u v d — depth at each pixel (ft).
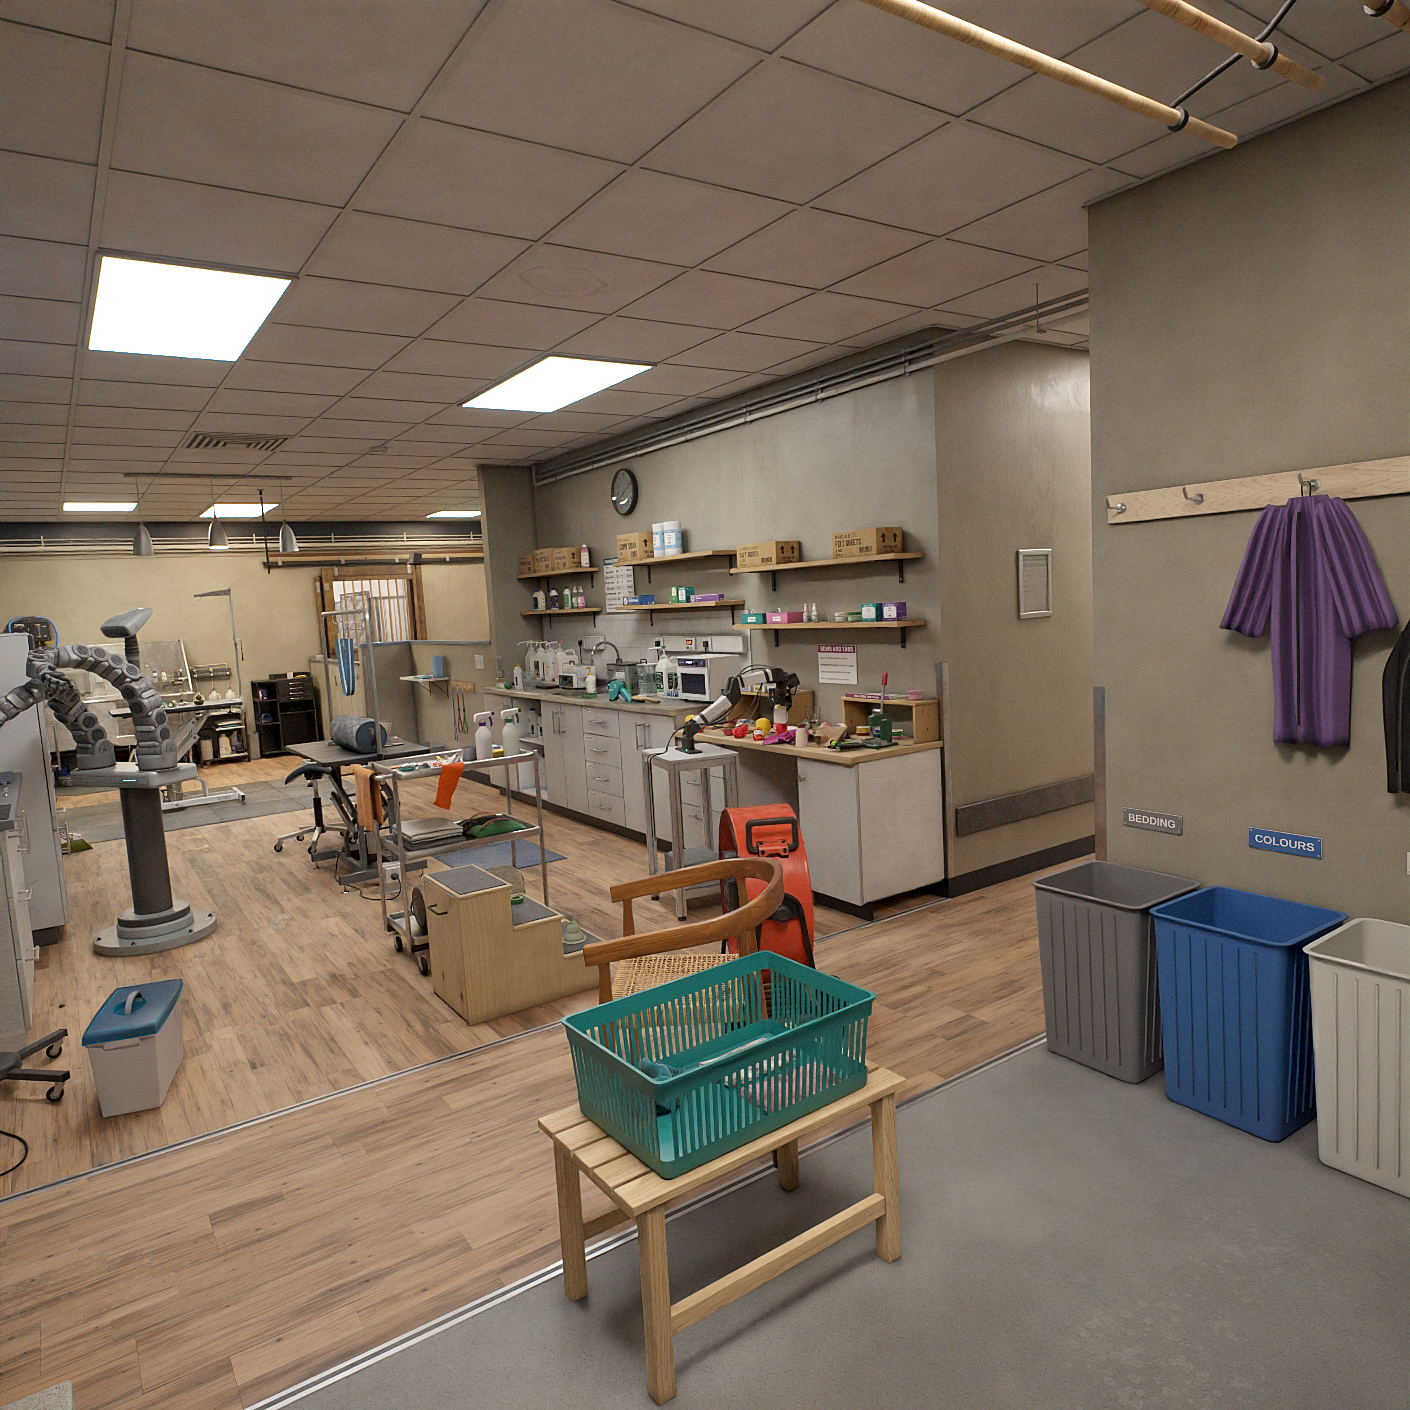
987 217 10.301
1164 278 9.557
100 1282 7.455
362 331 13.163
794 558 17.438
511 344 14.231
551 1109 9.642
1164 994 9.035
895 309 13.570
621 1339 6.574
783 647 18.221
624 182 8.978
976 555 15.334
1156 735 10.142
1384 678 8.181
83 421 17.726
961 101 7.832
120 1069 9.967
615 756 20.194
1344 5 6.792
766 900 8.276
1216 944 8.535
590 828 21.710
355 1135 9.367
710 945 13.950
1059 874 10.378
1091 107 8.057
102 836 23.699
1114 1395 5.898
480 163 8.432
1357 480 8.307
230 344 13.255
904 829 14.832
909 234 10.672
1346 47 7.347
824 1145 8.727
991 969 12.502
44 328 12.256
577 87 7.288
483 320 12.980
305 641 37.660
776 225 10.186
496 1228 7.833
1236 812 9.535
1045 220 10.533
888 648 15.954
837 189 9.363
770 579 18.325
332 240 9.952
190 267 10.328
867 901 14.476
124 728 32.450
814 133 8.234
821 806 14.910
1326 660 8.461
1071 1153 8.404
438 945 12.366
